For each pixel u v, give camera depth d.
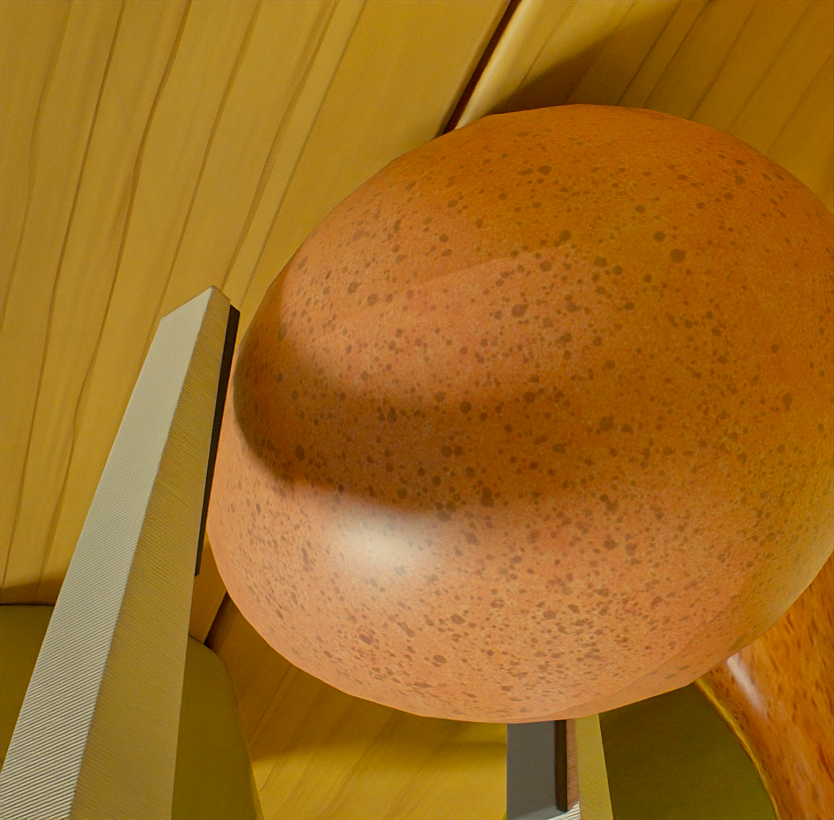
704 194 0.150
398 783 0.357
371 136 0.174
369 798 0.361
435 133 0.177
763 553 0.153
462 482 0.144
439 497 0.145
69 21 0.145
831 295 0.153
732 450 0.146
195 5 0.149
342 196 0.181
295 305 0.156
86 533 0.146
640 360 0.143
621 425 0.143
